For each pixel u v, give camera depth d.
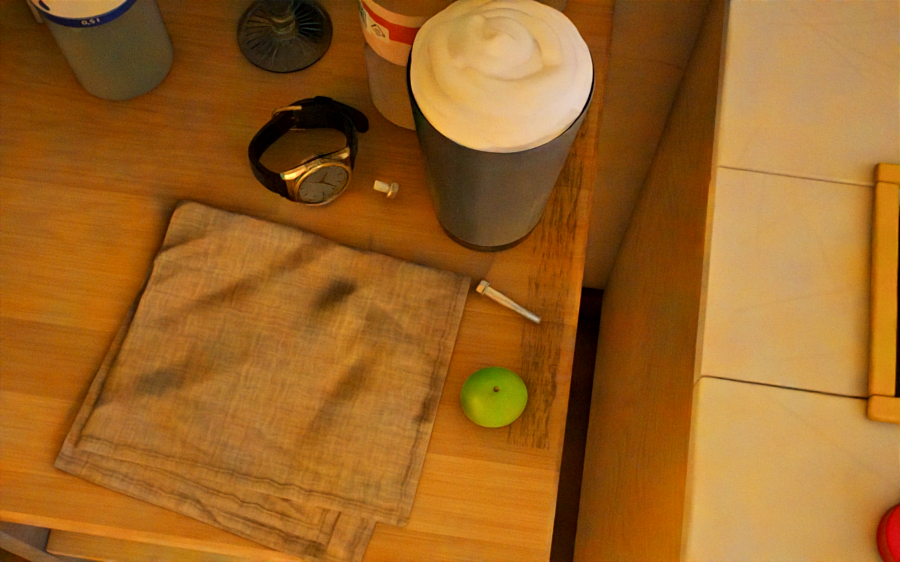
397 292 0.684
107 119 0.730
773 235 0.639
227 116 0.731
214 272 0.689
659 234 0.945
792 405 0.606
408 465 0.653
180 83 0.739
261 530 0.640
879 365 0.605
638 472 0.868
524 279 0.694
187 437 0.655
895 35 0.683
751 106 0.666
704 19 0.863
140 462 0.650
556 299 0.689
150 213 0.708
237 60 0.745
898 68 0.675
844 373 0.612
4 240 0.701
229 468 0.650
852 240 0.638
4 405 0.666
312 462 0.651
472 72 0.541
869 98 0.668
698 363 0.622
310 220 0.706
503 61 0.538
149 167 0.718
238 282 0.687
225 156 0.721
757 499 0.589
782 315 0.623
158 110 0.732
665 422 0.774
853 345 0.617
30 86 0.738
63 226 0.704
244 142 0.724
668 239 0.887
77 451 0.653
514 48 0.537
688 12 0.870
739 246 0.636
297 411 0.661
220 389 0.665
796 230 0.640
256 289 0.686
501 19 0.542
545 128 0.547
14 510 0.646
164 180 0.715
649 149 1.069
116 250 0.699
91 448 0.651
